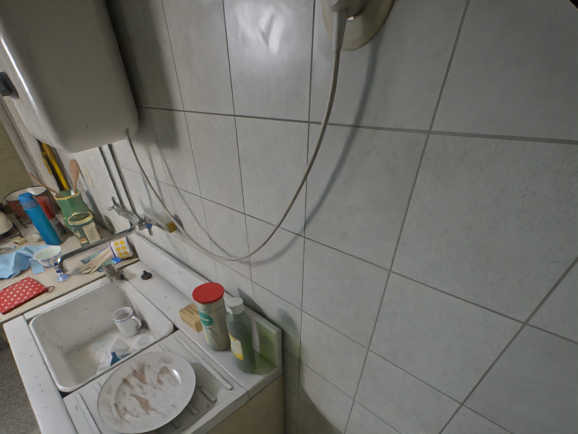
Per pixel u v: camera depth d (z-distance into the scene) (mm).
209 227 691
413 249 350
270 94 389
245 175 506
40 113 555
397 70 276
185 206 727
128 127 636
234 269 704
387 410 541
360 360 527
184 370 754
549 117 223
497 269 296
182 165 641
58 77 532
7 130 1650
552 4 195
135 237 1095
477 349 354
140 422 665
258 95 404
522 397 343
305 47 327
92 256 1277
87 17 519
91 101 575
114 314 1138
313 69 332
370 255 400
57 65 524
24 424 1752
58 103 548
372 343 483
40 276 1210
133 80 616
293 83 358
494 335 331
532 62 216
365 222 380
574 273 256
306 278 525
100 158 1014
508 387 349
